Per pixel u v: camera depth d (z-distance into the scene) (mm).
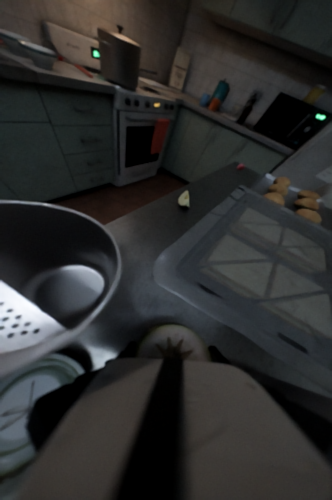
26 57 708
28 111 721
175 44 1410
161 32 1257
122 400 60
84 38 949
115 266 104
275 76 1296
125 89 960
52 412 72
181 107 1437
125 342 161
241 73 1379
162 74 1543
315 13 899
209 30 1288
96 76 962
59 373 128
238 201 332
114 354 153
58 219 112
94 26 970
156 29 1217
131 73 900
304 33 962
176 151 1799
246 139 1370
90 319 66
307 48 995
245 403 61
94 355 148
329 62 1041
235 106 1461
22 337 80
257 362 185
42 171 980
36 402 78
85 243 143
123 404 58
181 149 1749
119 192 1638
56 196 1205
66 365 129
